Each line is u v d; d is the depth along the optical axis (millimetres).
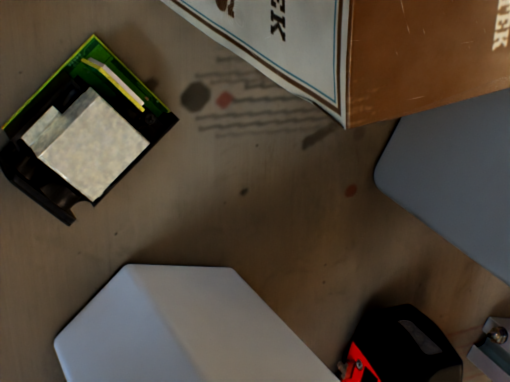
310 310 358
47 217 274
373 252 362
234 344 266
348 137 326
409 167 324
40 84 254
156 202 294
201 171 298
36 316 289
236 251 322
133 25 261
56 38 250
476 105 308
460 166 307
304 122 312
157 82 273
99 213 284
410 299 390
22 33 244
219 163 300
